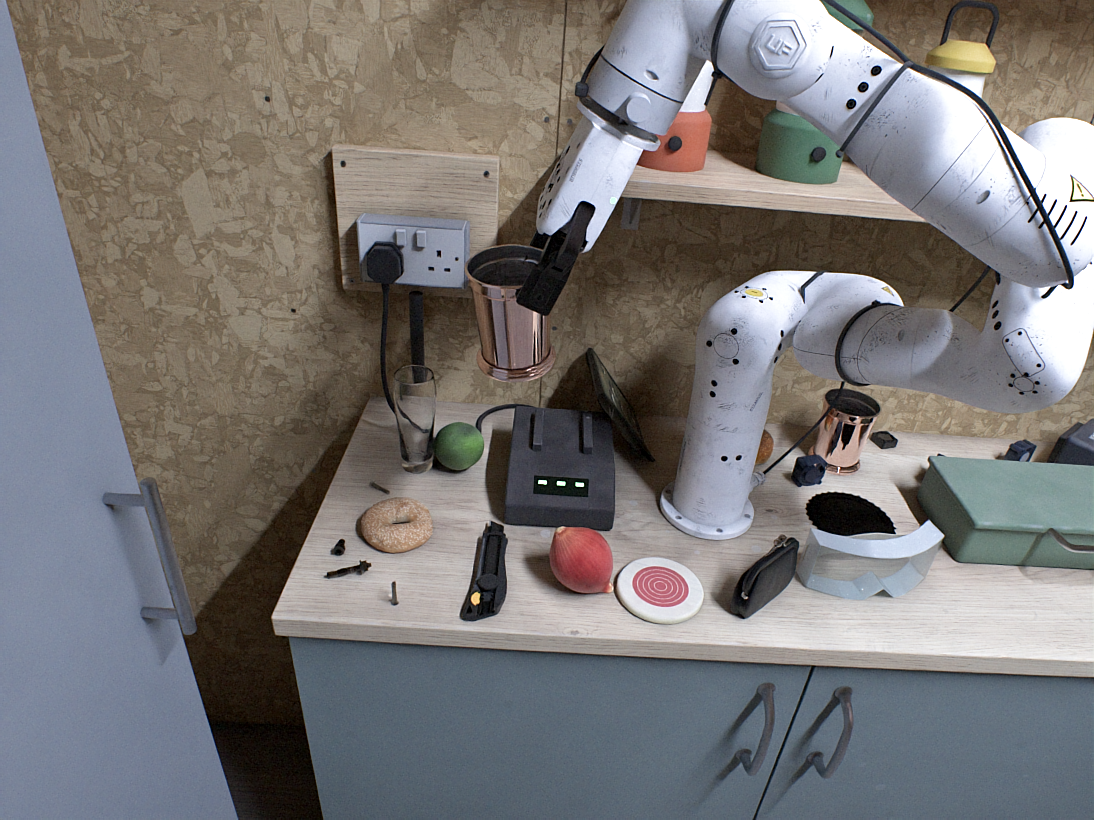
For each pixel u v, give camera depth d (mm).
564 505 934
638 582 864
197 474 1279
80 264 1077
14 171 455
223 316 1121
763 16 501
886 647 820
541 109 963
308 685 868
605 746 927
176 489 1297
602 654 819
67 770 549
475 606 809
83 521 554
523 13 904
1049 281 566
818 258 1068
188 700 749
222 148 990
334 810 1008
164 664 694
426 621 803
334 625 796
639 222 1042
